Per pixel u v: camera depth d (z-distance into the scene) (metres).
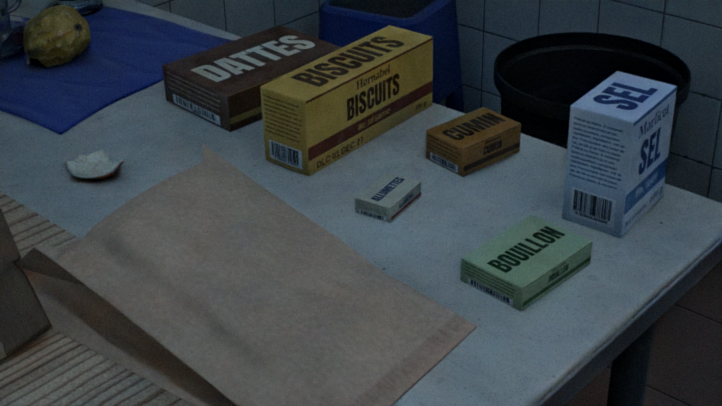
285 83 0.978
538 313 0.794
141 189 0.967
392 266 0.852
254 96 1.069
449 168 0.985
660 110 0.870
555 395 0.731
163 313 0.737
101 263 0.770
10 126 1.086
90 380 0.735
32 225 0.915
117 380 0.734
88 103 1.126
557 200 0.937
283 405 0.689
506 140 0.996
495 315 0.793
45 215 0.930
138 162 1.012
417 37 1.070
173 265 0.765
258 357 0.711
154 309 0.739
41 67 1.216
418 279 0.836
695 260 0.860
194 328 0.729
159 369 0.736
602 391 1.862
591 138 0.858
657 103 0.860
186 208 0.814
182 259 0.772
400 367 0.733
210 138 1.053
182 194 0.825
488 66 2.554
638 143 0.850
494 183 0.965
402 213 0.923
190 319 0.735
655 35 2.219
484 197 0.944
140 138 1.056
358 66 1.009
